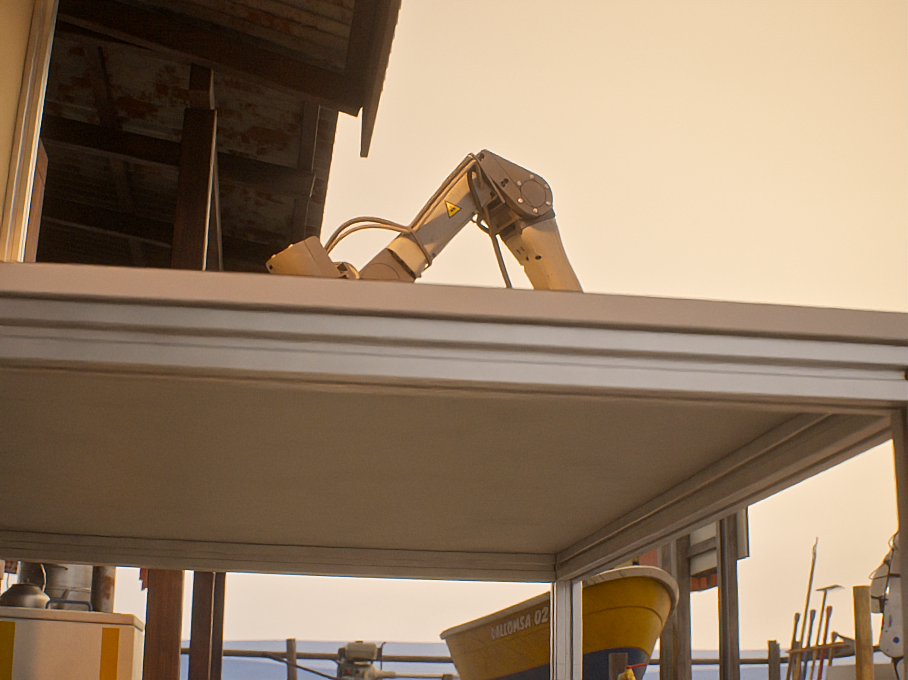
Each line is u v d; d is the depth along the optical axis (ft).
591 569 6.758
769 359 3.102
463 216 5.346
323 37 11.018
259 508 5.856
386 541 6.829
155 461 4.837
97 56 12.333
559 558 7.124
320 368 2.972
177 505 5.847
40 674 10.348
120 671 10.437
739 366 3.119
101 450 4.666
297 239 16.002
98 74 12.694
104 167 15.487
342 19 10.583
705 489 4.817
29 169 7.615
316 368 2.971
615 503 5.521
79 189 16.395
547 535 6.497
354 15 10.128
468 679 20.698
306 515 6.019
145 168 15.276
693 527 5.158
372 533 6.547
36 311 2.940
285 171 13.933
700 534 18.483
